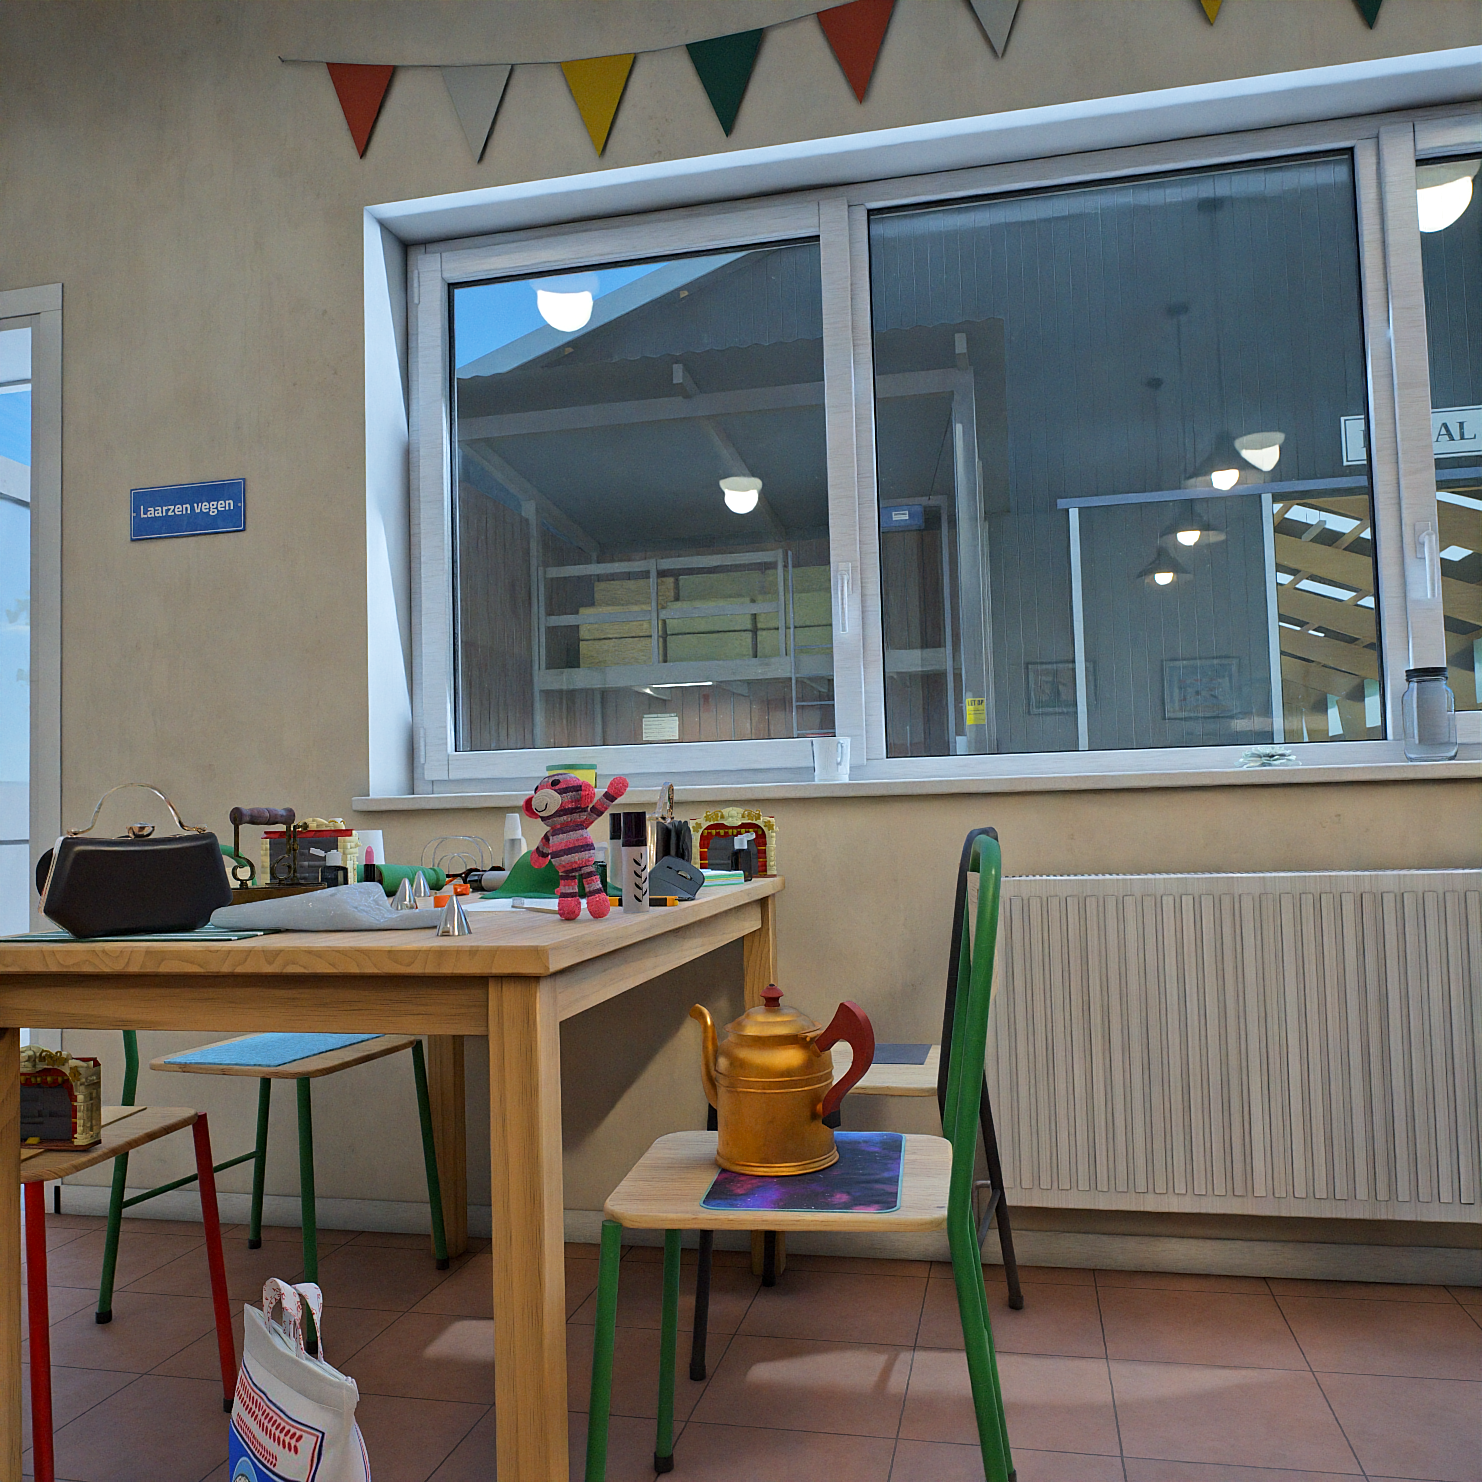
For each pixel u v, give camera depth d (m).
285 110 2.811
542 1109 1.221
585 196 2.739
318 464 2.752
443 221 2.835
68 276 2.922
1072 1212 2.330
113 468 2.870
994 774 2.589
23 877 3.978
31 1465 1.691
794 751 2.662
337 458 2.742
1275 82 2.367
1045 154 2.613
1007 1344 1.999
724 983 2.497
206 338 2.830
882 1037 2.423
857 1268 2.351
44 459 2.906
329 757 2.714
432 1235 2.476
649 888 1.771
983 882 1.260
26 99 2.972
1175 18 2.384
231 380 2.811
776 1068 1.422
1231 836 2.298
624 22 2.637
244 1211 2.705
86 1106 1.606
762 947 2.353
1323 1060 2.150
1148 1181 2.205
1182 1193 2.188
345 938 1.336
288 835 1.849
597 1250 2.487
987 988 1.240
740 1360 1.968
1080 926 2.250
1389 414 2.449
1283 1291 2.178
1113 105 2.434
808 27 2.546
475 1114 2.603
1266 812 2.286
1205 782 2.284
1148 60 2.392
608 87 2.624
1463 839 2.211
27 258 2.950
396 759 2.810
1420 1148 2.106
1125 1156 2.211
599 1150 2.540
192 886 1.454
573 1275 2.355
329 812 2.708
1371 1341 1.966
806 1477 1.615
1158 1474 1.596
